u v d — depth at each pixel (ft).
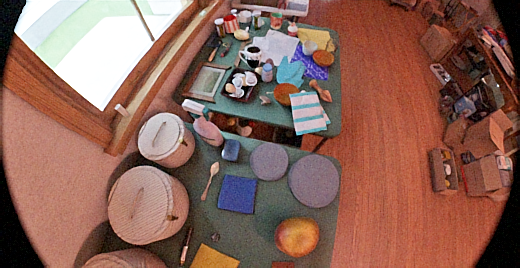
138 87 2.124
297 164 2.164
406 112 5.322
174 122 1.992
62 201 1.187
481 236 3.066
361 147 4.726
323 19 7.948
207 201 1.979
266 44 3.348
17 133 0.767
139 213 1.459
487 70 5.885
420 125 5.069
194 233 1.794
